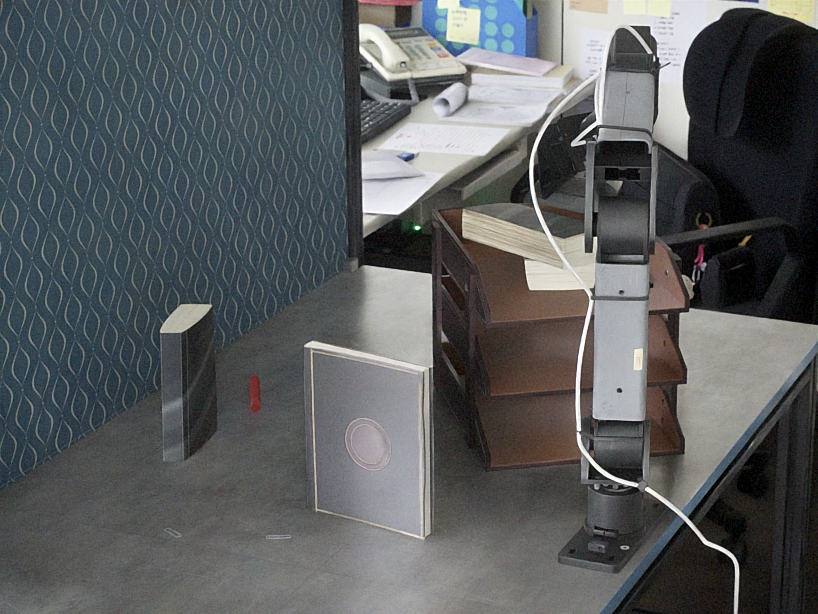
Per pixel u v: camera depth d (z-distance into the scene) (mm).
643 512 2484
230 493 2578
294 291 3258
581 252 2624
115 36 2701
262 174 3114
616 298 2337
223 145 2995
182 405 2649
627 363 2373
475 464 2653
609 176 2315
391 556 2406
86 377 2741
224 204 3020
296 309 3229
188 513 2524
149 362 2883
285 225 3202
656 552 2439
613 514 2406
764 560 4039
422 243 4742
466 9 4644
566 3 4637
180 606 2294
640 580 2448
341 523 2492
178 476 2629
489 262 2792
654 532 2457
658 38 4571
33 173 2572
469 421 2670
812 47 3895
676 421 2691
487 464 2627
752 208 4128
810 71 3911
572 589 2321
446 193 4028
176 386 2640
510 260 2799
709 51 4094
